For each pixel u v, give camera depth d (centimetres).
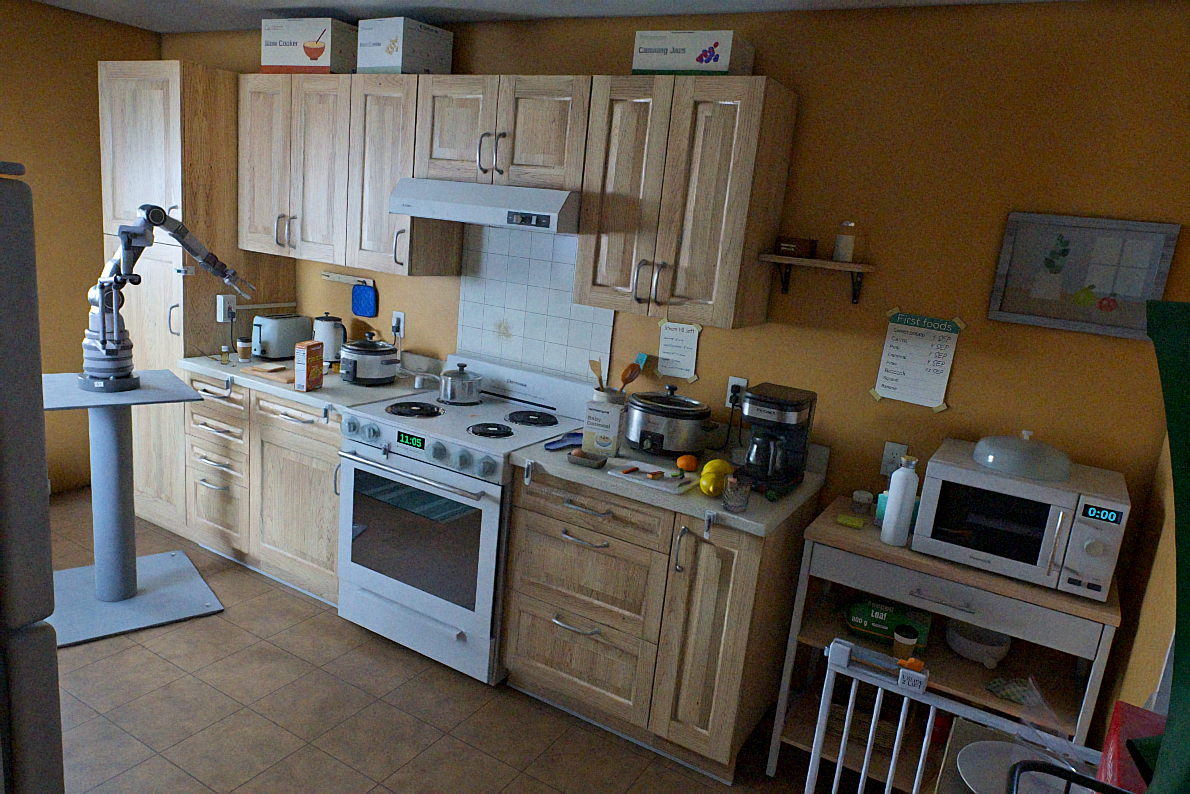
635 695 260.9
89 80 402.7
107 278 270.6
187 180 344.0
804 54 263.6
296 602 340.6
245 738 254.4
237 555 370.2
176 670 285.7
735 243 250.2
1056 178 233.1
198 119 342.9
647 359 308.8
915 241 254.6
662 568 249.0
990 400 250.2
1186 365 26.5
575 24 304.0
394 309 371.4
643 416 278.9
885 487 270.2
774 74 269.4
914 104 249.2
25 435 84.8
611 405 273.7
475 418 307.9
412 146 309.9
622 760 262.1
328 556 328.5
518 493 273.5
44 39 382.4
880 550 230.8
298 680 287.0
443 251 335.6
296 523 335.5
